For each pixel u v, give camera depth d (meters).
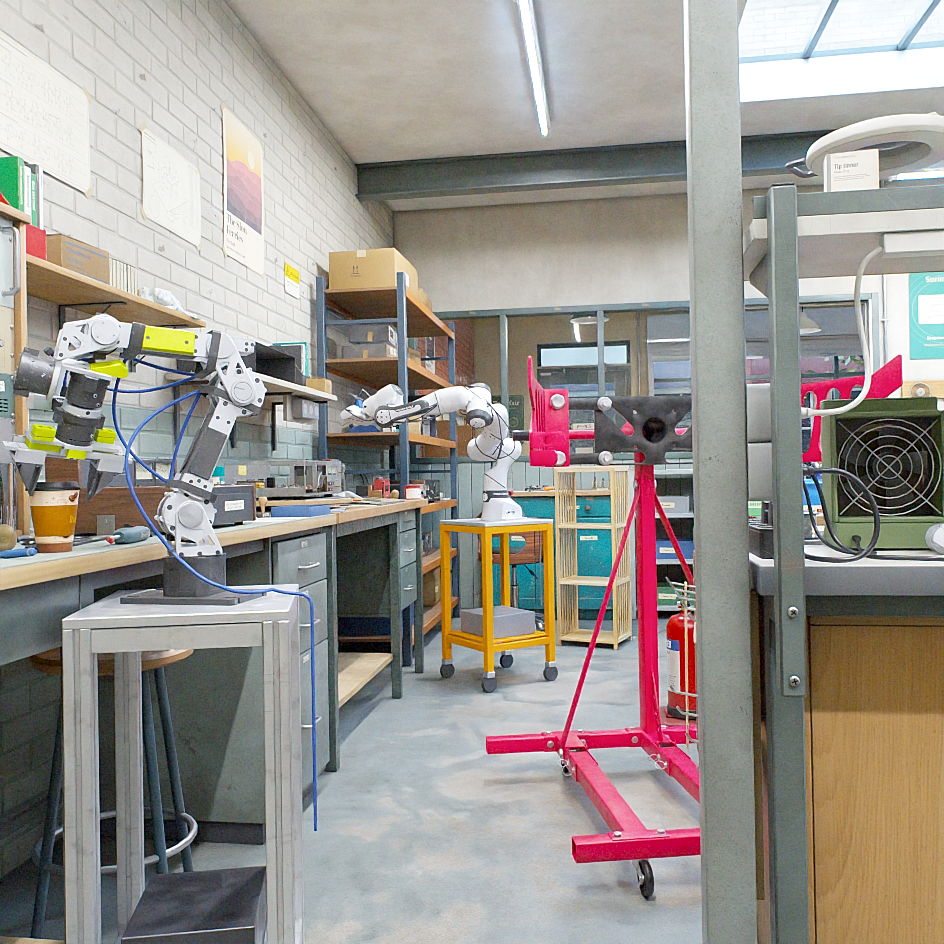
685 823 2.403
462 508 6.336
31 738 2.267
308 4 3.586
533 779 2.769
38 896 1.724
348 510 3.023
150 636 1.331
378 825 2.427
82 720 1.314
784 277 1.026
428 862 2.189
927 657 1.120
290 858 1.356
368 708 3.650
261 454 3.839
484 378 10.453
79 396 1.397
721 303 1.078
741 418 1.074
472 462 6.318
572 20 3.750
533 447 2.130
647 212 6.154
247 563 2.310
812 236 1.055
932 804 1.119
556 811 2.504
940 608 1.062
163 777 2.341
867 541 1.227
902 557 1.097
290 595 1.529
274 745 1.355
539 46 3.944
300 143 4.429
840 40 9.594
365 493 4.538
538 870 2.134
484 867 2.156
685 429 2.962
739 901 1.071
